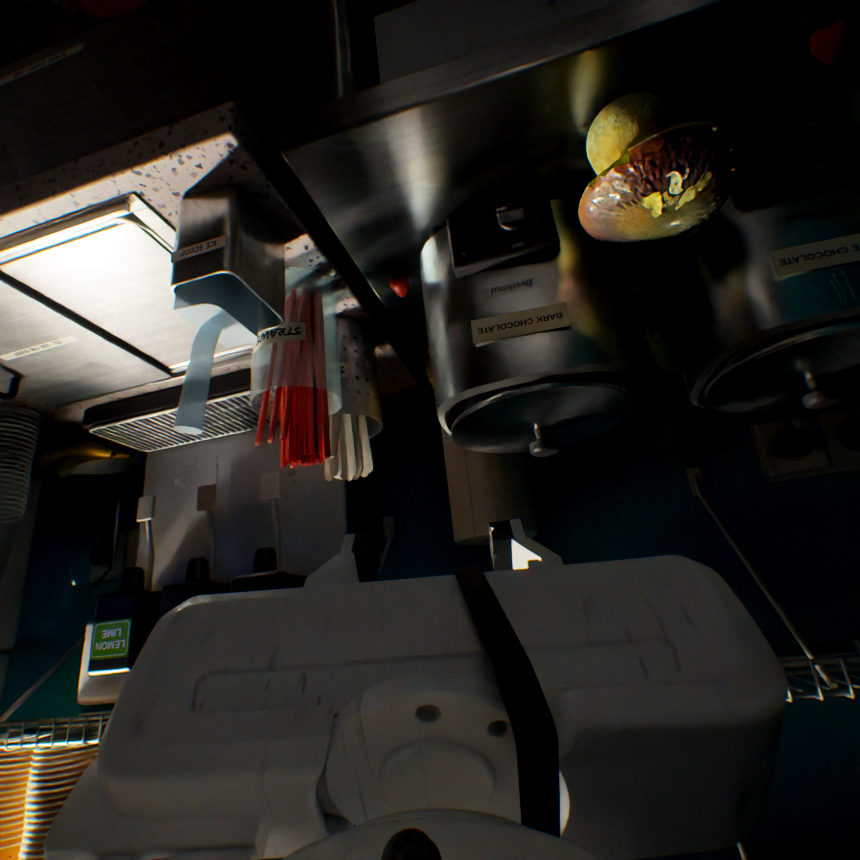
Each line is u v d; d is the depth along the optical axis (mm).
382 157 465
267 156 484
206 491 823
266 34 722
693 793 130
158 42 559
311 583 208
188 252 452
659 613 164
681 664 146
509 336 462
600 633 159
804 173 425
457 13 496
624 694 128
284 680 159
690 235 475
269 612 184
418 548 929
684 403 885
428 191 508
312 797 133
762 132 448
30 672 1067
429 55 487
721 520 811
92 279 574
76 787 146
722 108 451
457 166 483
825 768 681
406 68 490
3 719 750
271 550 743
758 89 437
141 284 590
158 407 825
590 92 425
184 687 157
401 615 176
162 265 565
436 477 964
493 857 86
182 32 553
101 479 1153
